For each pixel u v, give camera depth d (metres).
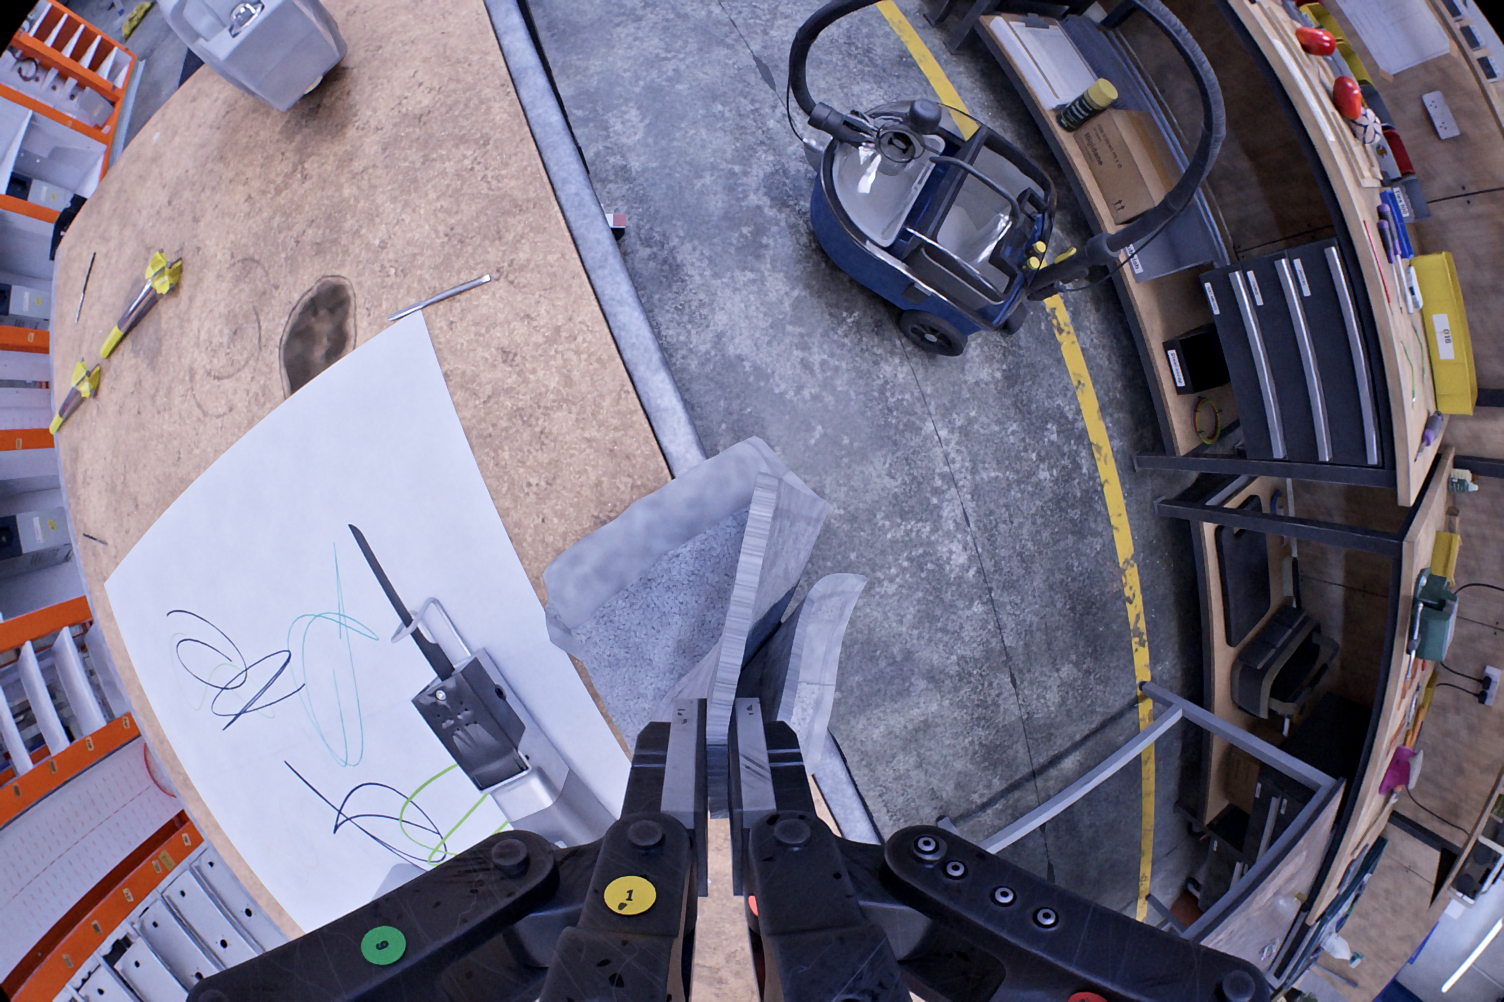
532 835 0.061
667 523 0.245
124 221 0.167
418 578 0.244
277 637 0.236
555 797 0.230
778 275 1.161
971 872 0.056
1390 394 0.448
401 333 0.228
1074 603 1.362
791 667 0.163
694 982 0.300
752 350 1.176
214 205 0.190
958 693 1.348
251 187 0.195
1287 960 0.847
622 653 0.245
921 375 1.228
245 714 0.237
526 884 0.052
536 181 0.227
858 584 0.277
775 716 0.143
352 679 0.245
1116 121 0.842
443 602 0.248
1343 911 0.728
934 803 1.391
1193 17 0.679
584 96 1.038
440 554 0.245
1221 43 0.664
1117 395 1.303
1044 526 1.318
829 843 0.064
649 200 1.102
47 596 0.600
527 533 0.250
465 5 0.198
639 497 0.254
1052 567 1.337
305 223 0.209
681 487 0.245
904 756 1.354
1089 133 0.937
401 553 0.242
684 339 1.156
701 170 1.105
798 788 0.082
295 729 0.243
